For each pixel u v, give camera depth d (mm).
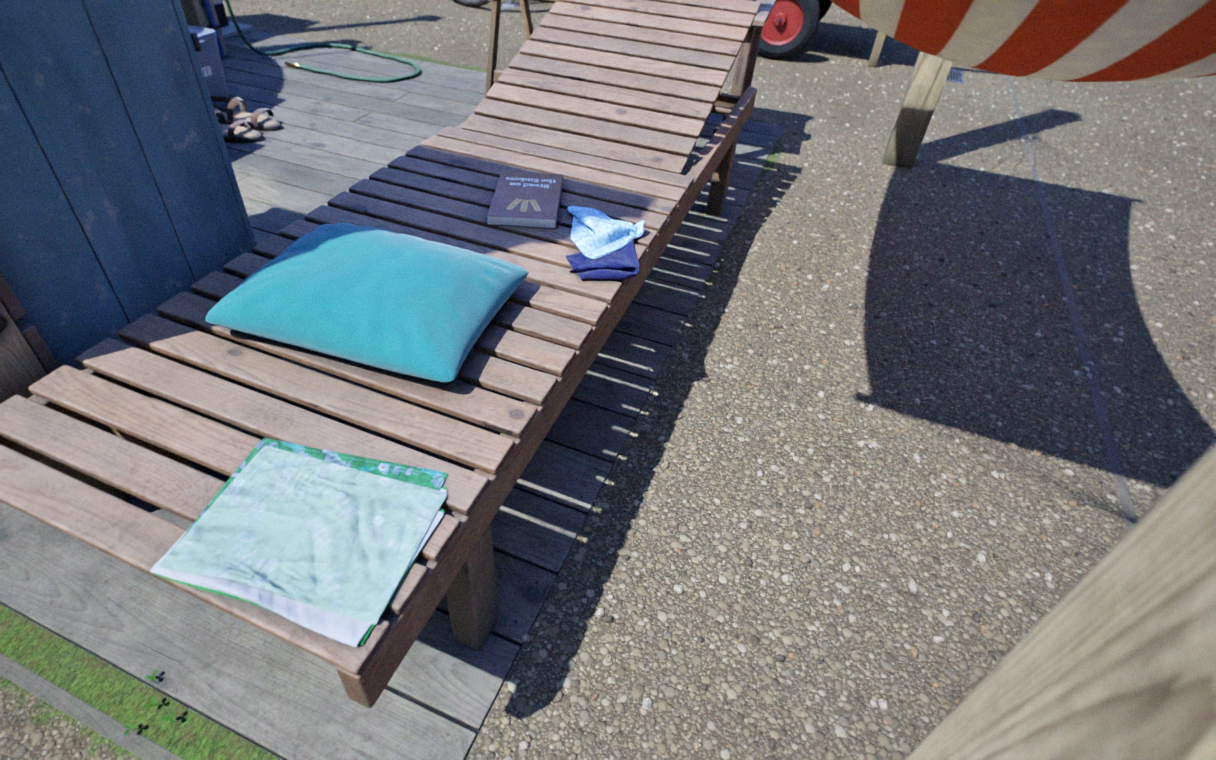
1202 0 581
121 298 1041
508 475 835
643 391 1373
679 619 996
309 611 632
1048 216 2075
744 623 995
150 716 863
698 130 1513
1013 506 1187
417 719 869
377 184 1340
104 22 904
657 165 1459
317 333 883
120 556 677
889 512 1165
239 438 804
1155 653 242
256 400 855
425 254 950
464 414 854
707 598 1024
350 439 810
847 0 849
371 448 800
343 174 2094
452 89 2741
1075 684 285
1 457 767
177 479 753
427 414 848
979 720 362
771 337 1540
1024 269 1823
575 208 1265
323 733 851
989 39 767
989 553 1108
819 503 1168
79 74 894
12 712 860
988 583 1064
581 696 904
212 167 1126
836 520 1147
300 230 1189
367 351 866
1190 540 242
